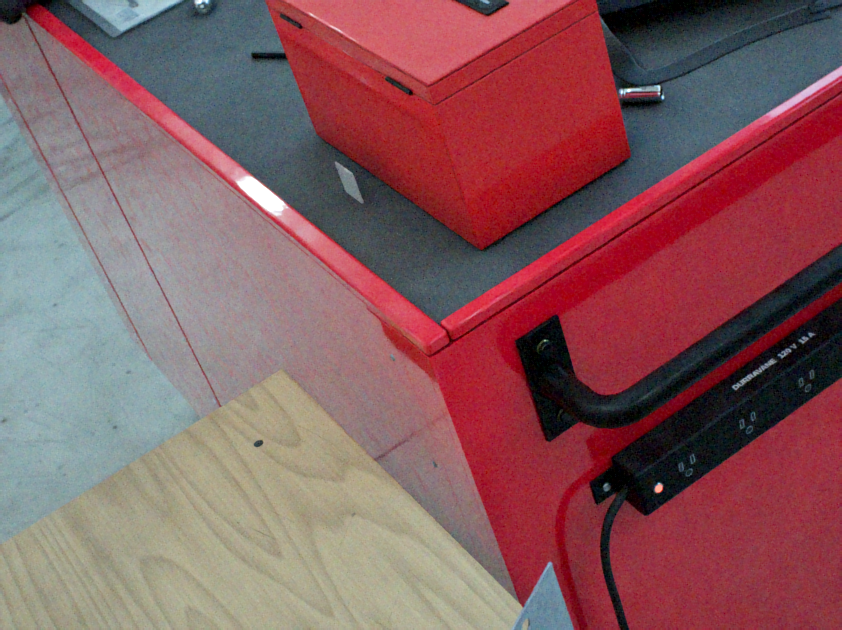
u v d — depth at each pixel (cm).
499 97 111.1
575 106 115.4
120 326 306.2
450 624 105.4
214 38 159.4
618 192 118.2
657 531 133.5
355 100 122.6
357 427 145.6
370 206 126.4
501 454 118.4
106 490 126.8
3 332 316.5
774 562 145.5
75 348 304.6
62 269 329.3
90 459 275.9
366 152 127.7
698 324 124.2
